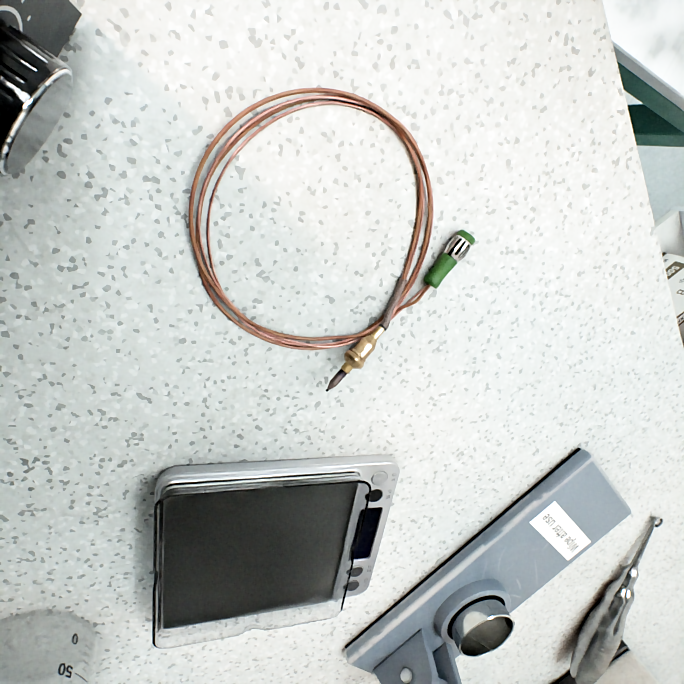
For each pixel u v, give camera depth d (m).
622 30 0.338
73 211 0.160
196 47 0.150
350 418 0.235
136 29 0.144
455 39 0.173
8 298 0.165
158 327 0.186
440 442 0.262
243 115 0.158
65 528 0.213
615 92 0.201
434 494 0.280
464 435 0.266
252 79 0.159
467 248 0.202
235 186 0.172
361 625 0.315
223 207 0.174
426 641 0.309
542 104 0.194
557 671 0.442
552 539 0.316
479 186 0.201
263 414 0.219
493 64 0.181
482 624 0.329
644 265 0.251
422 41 0.170
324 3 0.155
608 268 0.244
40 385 0.182
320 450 0.238
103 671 0.260
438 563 0.311
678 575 0.432
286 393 0.217
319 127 0.172
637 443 0.320
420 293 0.210
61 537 0.214
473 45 0.175
